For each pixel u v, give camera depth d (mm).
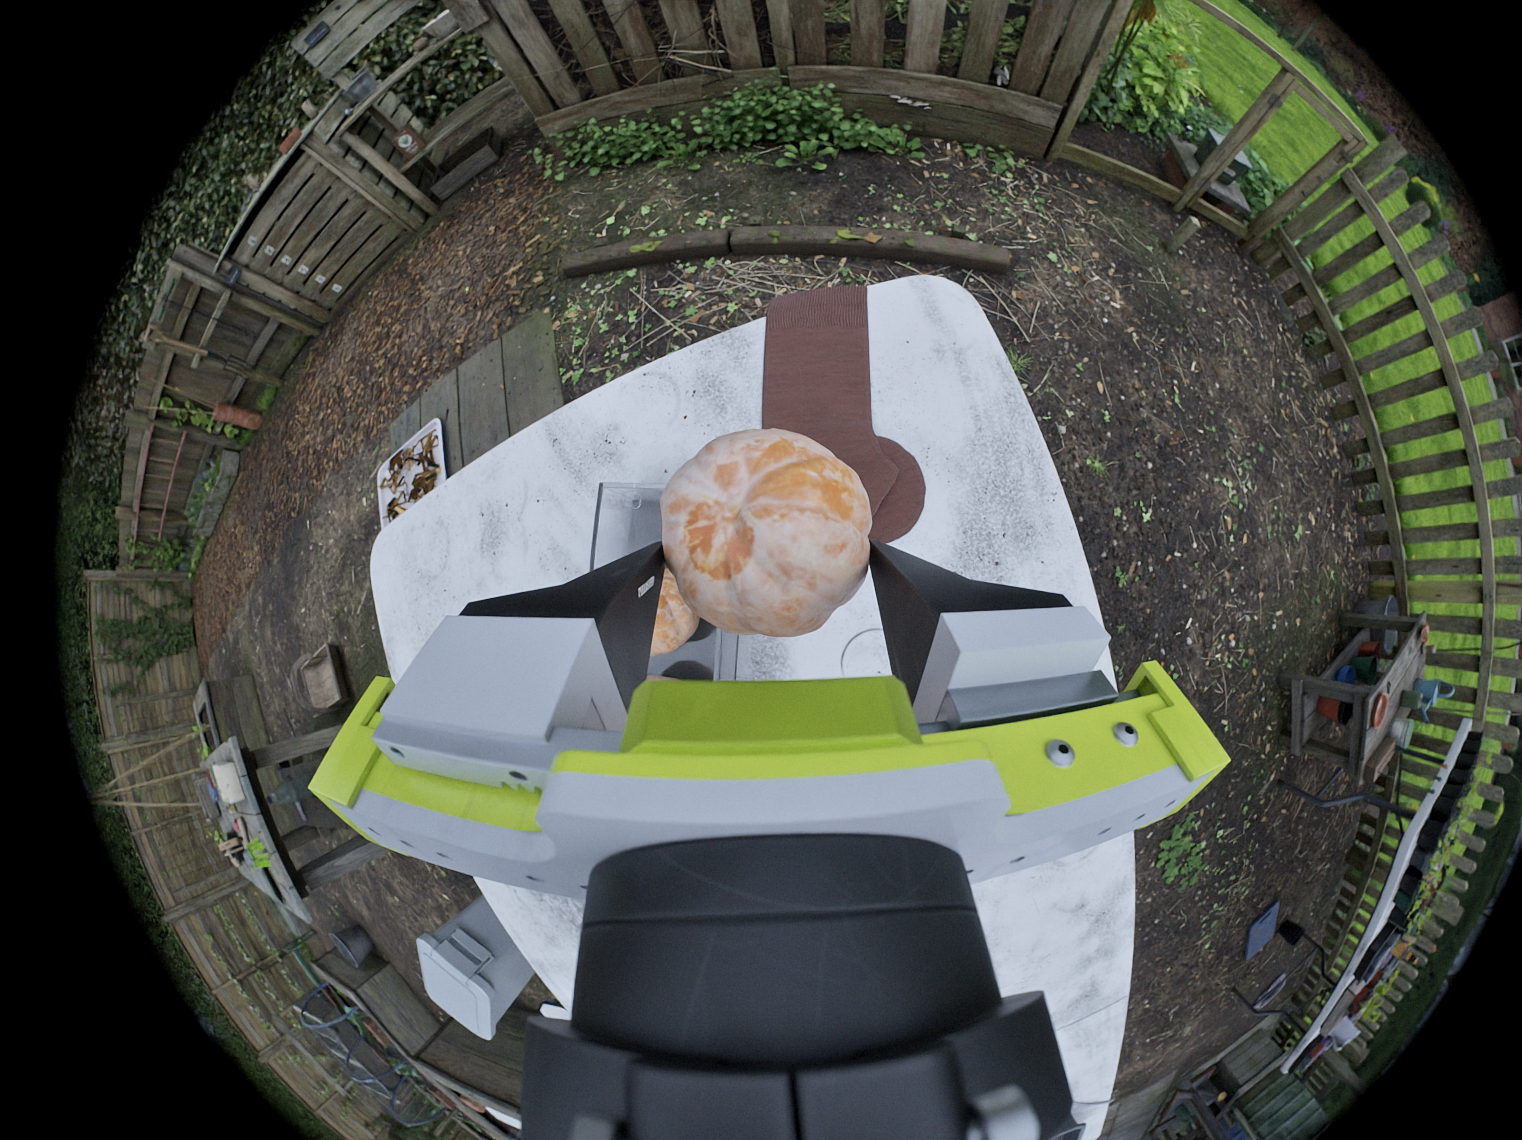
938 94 856
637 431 341
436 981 515
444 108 1078
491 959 622
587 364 1119
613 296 1120
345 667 1187
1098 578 1026
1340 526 939
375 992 929
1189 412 1006
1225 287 986
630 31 590
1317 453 953
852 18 598
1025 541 320
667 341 1103
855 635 328
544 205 1156
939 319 326
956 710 74
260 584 1280
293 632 1236
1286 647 964
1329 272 612
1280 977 831
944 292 326
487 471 351
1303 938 853
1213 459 999
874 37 667
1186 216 994
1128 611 1017
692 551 113
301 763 978
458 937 613
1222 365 994
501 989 607
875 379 329
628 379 342
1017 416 322
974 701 76
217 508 1333
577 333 1123
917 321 327
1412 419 765
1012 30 530
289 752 614
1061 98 728
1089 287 1032
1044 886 313
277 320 958
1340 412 872
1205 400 1002
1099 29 401
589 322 1122
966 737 70
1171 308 1009
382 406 1194
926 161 1065
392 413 1190
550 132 962
